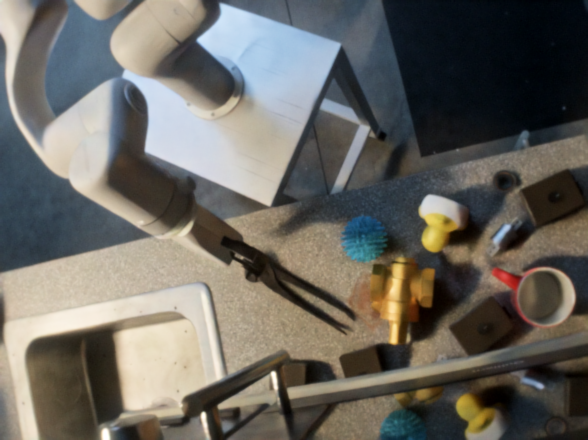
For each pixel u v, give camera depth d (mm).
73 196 2097
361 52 1873
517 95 1743
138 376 1185
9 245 2155
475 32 1784
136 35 847
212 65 1020
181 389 1160
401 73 1836
